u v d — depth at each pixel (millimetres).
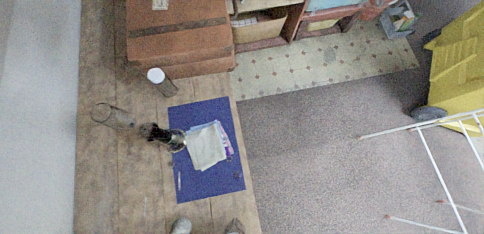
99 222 563
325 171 1411
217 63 629
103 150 620
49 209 508
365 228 1310
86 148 621
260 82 1601
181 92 674
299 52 1679
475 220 1324
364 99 1564
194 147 605
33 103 519
